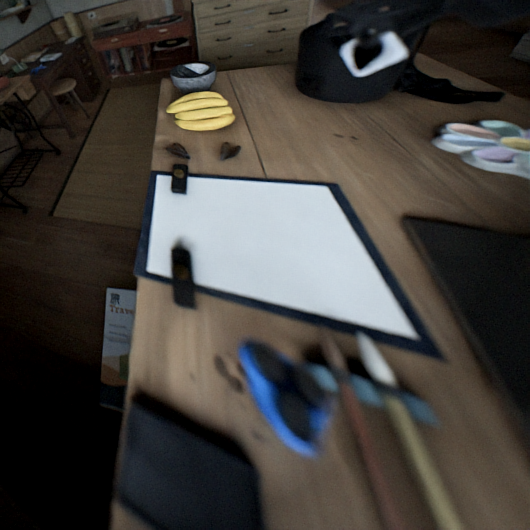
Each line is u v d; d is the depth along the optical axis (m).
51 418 0.739
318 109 0.650
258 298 0.362
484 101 0.524
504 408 0.241
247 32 1.941
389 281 0.337
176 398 0.306
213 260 0.420
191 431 0.283
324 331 0.301
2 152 1.765
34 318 0.979
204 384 0.309
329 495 0.230
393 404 0.247
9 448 0.597
